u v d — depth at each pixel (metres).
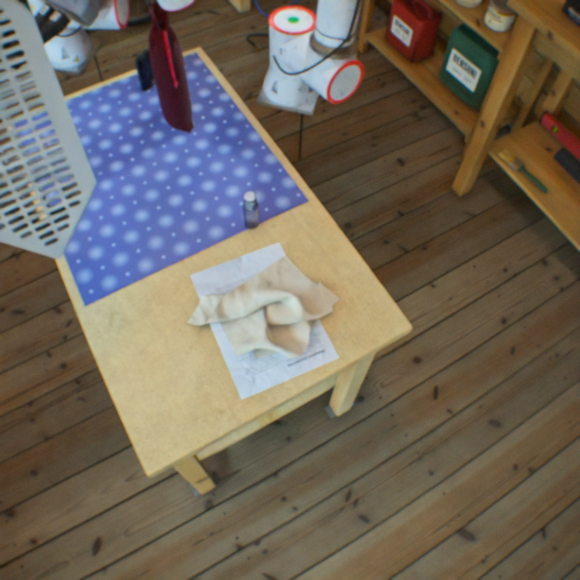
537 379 1.734
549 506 1.529
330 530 1.490
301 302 1.070
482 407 1.684
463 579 1.426
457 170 2.178
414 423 1.654
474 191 2.126
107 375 1.021
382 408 1.698
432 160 2.199
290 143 2.219
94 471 1.548
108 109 1.377
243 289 1.110
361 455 1.601
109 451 1.580
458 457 1.602
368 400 1.689
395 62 2.331
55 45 1.392
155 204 1.224
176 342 1.060
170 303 1.103
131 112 1.372
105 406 1.650
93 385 1.682
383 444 1.619
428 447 1.617
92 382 1.687
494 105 1.704
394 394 1.700
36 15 0.713
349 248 1.182
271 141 1.333
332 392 1.698
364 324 1.092
